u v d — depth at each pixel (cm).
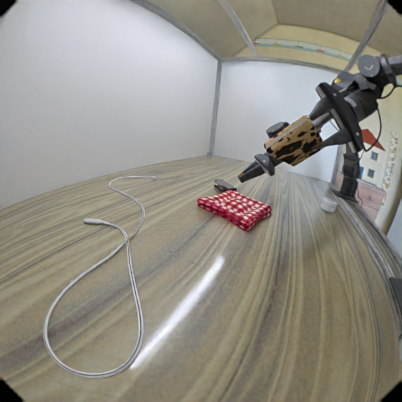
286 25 104.0
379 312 10.3
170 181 58.5
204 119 114.9
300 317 14.2
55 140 37.4
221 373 9.0
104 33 33.1
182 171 73.8
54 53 22.8
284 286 19.2
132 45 46.1
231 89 111.8
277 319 14.5
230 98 114.8
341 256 24.4
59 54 24.6
